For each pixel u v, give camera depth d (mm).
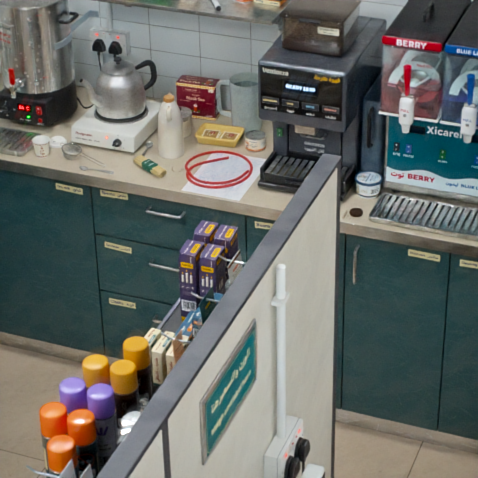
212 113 5117
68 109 5123
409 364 4750
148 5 4788
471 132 4271
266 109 4538
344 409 4959
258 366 2892
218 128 5037
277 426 3078
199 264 3277
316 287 3208
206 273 3282
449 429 4829
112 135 4917
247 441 2914
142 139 4958
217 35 5057
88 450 2736
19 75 4997
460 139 4447
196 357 2568
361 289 4665
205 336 2622
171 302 5004
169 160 4886
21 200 5021
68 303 5193
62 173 4845
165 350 3145
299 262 3039
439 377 4731
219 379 2647
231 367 2701
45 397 5223
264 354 2916
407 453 4917
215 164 4855
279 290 2880
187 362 2555
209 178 4773
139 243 4920
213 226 3380
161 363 3139
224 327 2646
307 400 3316
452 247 4411
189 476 2604
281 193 4678
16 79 5001
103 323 5179
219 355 2641
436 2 4461
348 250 4604
